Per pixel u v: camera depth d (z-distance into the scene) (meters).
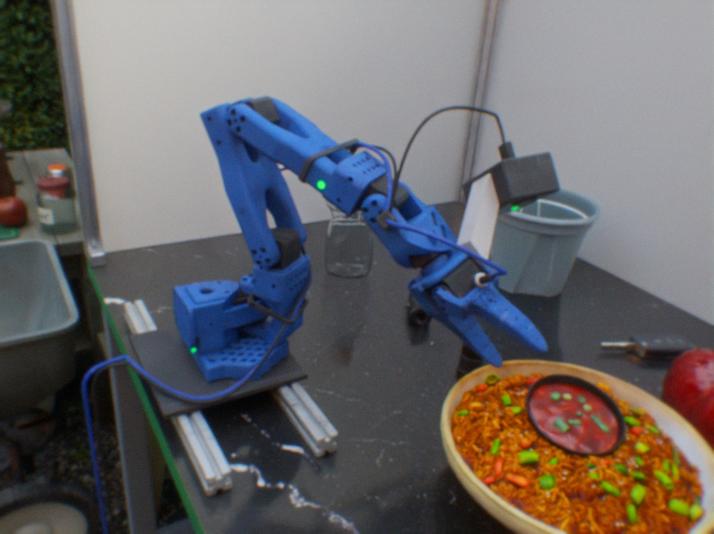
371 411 0.573
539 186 0.463
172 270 0.806
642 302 0.815
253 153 0.537
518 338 0.437
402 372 0.633
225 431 0.535
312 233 0.952
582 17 0.860
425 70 0.984
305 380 0.610
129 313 0.663
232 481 0.484
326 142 0.504
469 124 1.070
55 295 1.298
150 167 0.823
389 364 0.645
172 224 0.872
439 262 0.478
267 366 0.570
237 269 0.822
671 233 0.798
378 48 0.925
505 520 0.409
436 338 0.698
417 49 0.960
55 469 1.502
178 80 0.795
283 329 0.549
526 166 0.463
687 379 0.571
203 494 0.470
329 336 0.686
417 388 0.610
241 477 0.488
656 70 0.779
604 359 0.682
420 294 0.482
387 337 0.693
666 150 0.785
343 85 0.920
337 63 0.900
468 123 1.071
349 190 0.468
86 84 0.742
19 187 1.778
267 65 0.847
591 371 0.556
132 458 0.946
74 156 0.751
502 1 0.982
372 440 0.538
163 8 0.750
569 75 0.895
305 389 0.597
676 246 0.795
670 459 0.463
